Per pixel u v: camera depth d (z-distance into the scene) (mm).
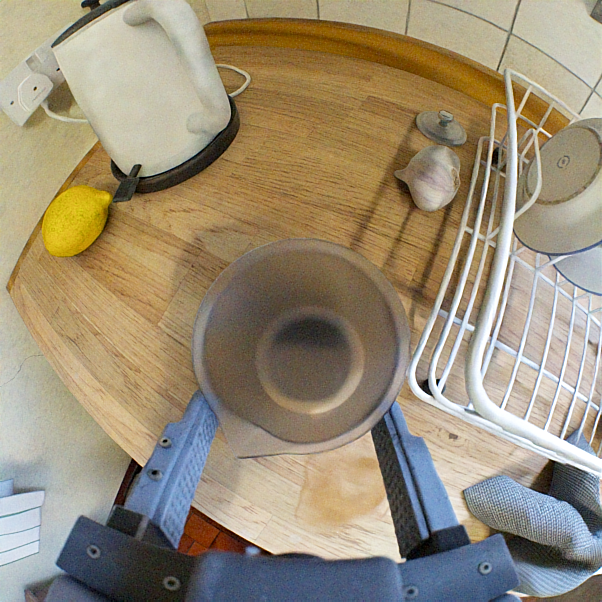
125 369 224
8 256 271
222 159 279
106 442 708
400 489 79
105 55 119
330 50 337
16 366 339
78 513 602
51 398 451
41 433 428
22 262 287
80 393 222
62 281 262
